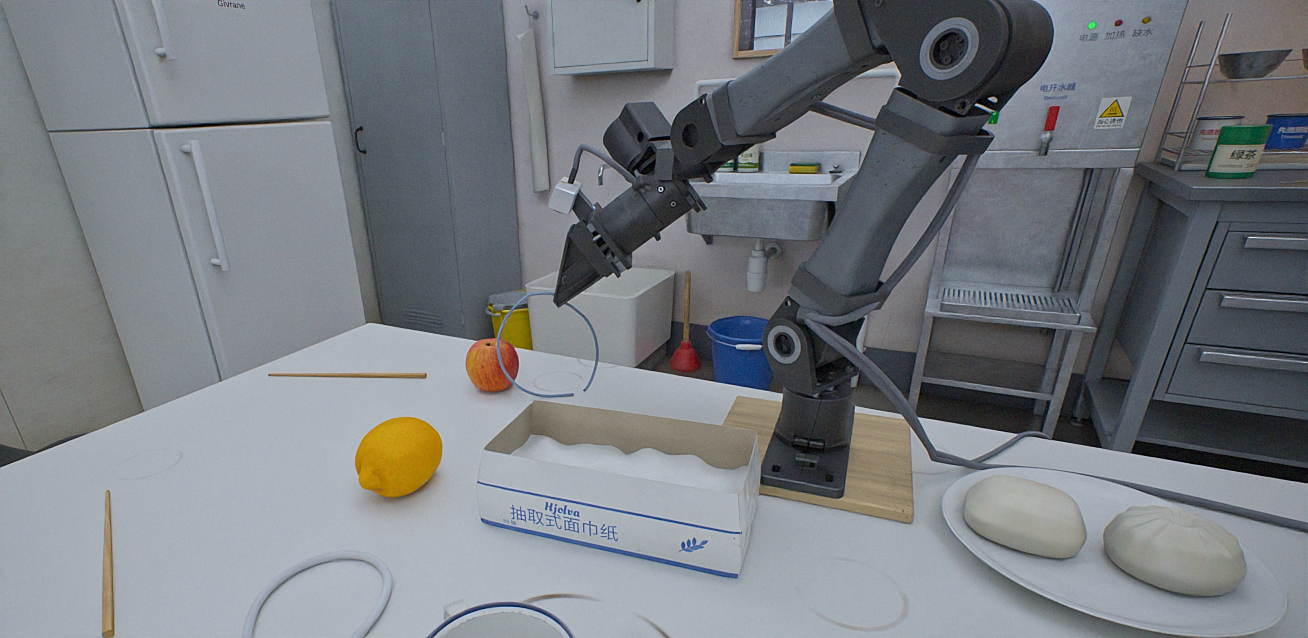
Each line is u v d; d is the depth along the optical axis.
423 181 2.741
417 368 0.931
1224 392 1.561
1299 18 1.666
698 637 0.442
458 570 0.519
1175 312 1.544
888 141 0.486
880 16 0.456
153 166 1.690
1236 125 1.515
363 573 0.520
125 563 0.545
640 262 2.867
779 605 0.466
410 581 0.509
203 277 1.769
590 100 2.711
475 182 2.786
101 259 2.020
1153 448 2.012
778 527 0.551
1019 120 1.791
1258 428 1.780
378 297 3.194
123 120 1.683
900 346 2.434
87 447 0.747
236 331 1.878
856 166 2.279
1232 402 1.561
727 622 0.453
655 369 2.788
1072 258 2.054
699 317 2.817
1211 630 0.407
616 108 2.666
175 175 1.662
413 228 2.867
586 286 0.761
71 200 2.013
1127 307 2.046
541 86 2.801
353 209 2.968
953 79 0.429
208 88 1.694
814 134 2.323
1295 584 0.465
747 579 0.493
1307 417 1.504
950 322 2.317
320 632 0.462
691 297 2.802
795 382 0.603
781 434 0.642
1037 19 0.427
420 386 0.869
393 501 0.615
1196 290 1.519
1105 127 1.708
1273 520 0.524
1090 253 2.043
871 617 0.451
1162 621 0.423
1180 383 1.596
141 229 1.834
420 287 2.977
